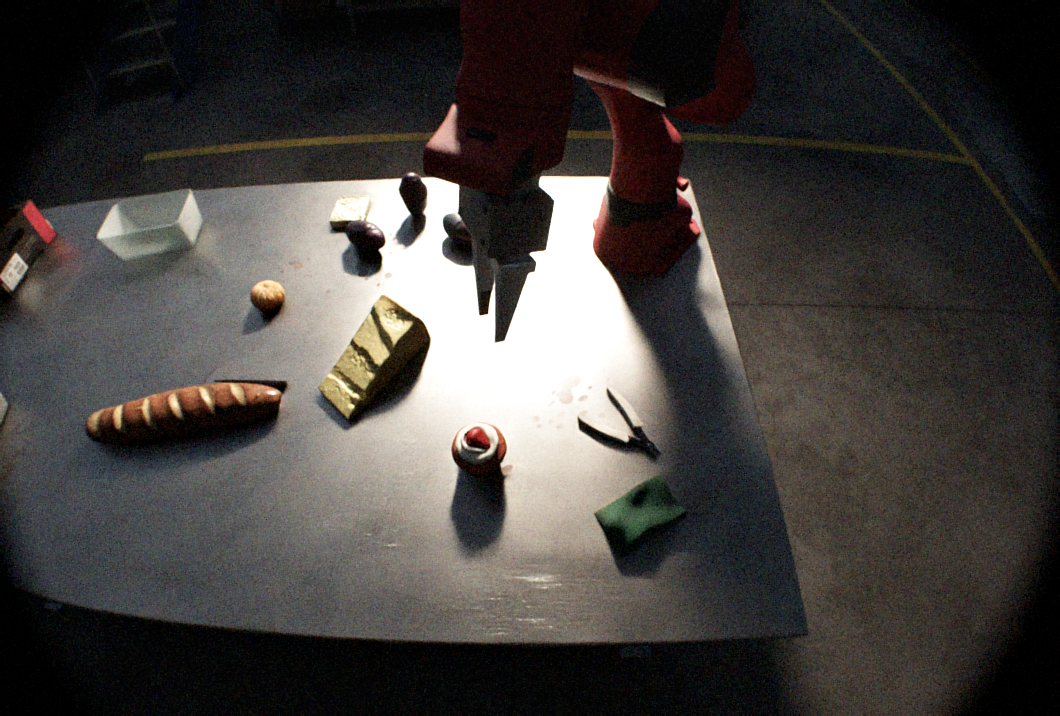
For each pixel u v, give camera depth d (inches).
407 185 36.06
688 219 35.93
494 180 12.40
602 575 24.11
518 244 15.95
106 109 123.49
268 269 35.96
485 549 24.86
